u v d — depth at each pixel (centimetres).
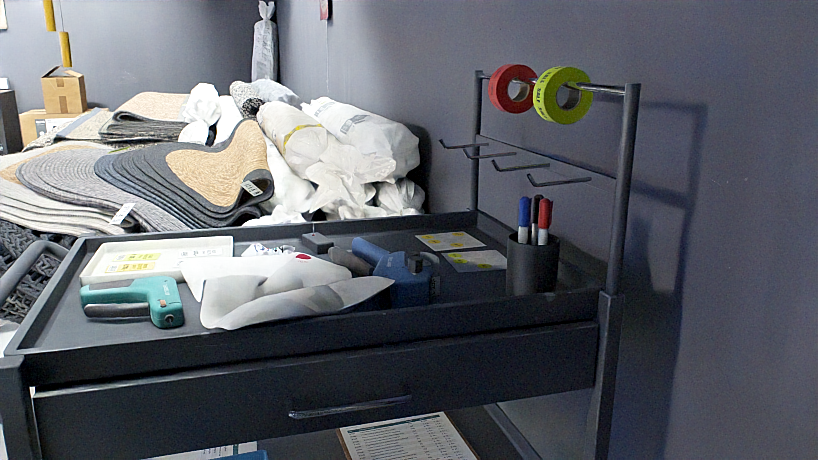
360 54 261.0
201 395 71.8
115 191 170.8
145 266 100.9
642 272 96.2
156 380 70.1
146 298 84.5
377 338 77.9
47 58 509.7
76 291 91.6
